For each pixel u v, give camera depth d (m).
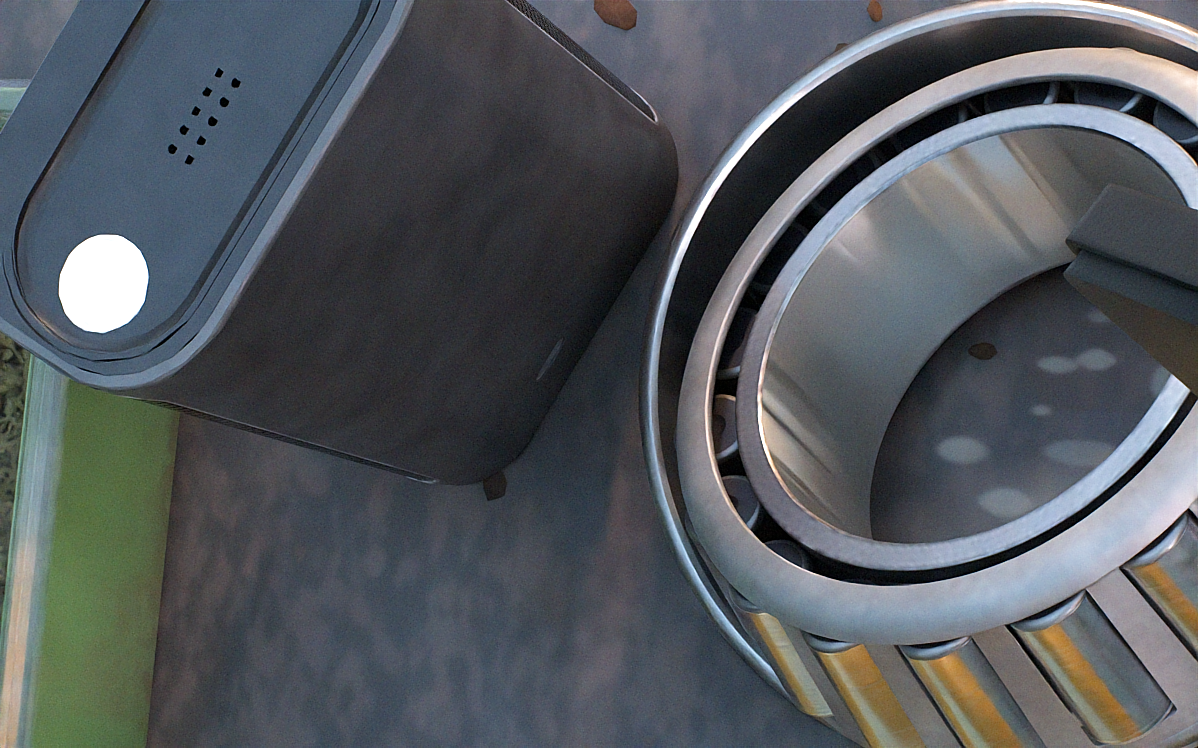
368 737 0.483
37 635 0.444
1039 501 0.453
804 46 0.476
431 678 0.481
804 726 0.460
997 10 0.436
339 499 0.490
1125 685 0.372
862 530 0.432
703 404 0.419
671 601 0.469
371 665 0.484
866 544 0.388
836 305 0.432
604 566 0.474
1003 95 0.426
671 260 0.446
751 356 0.422
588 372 0.480
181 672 0.495
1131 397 0.451
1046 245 0.439
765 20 0.479
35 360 0.451
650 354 0.445
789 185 0.461
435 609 0.482
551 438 0.480
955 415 0.459
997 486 0.455
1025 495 0.454
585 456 0.478
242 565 0.494
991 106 0.426
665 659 0.468
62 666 0.462
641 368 0.446
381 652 0.484
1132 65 0.405
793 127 0.450
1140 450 0.368
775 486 0.404
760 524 0.409
